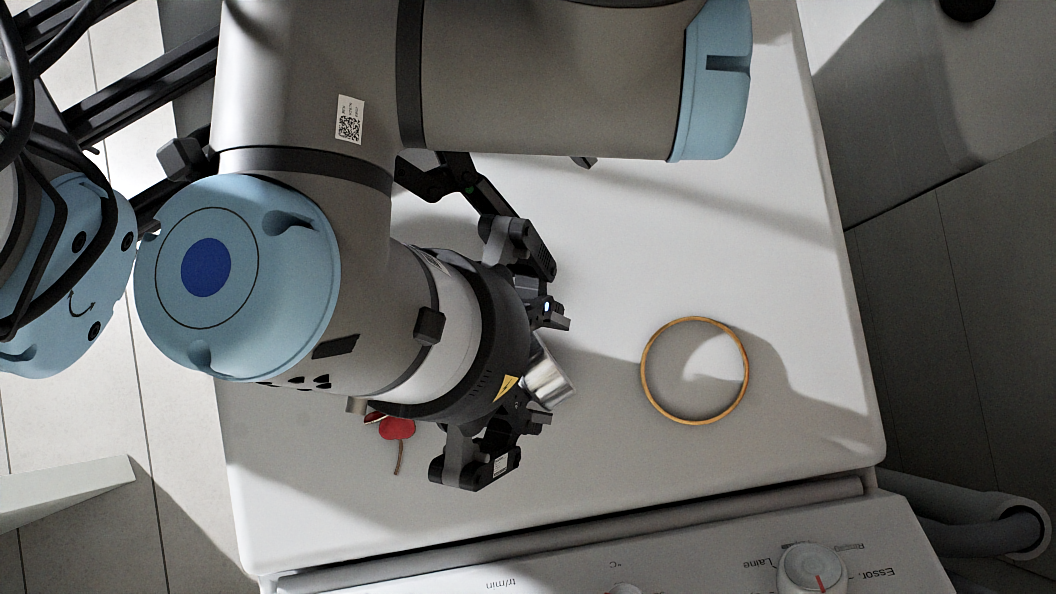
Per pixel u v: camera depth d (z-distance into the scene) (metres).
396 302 0.352
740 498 0.625
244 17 0.336
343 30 0.331
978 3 0.932
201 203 0.310
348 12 0.332
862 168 1.228
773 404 0.615
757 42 0.634
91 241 0.423
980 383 0.967
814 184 0.626
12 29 0.360
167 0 0.637
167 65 0.613
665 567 0.586
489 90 0.334
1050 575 0.895
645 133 0.343
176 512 1.460
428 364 0.388
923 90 1.022
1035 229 0.818
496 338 0.422
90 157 1.503
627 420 0.615
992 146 0.935
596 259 0.623
